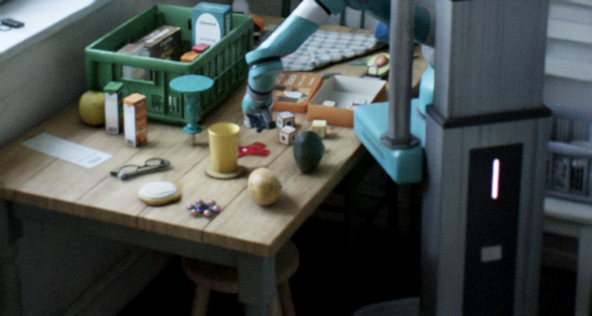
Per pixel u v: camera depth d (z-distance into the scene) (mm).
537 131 2849
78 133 3206
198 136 3187
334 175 2990
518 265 2942
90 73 3289
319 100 3346
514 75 2808
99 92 3279
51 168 3019
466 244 2885
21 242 3318
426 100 3045
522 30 2780
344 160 3055
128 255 3841
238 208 2826
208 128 2971
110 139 3171
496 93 2809
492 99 2811
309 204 2862
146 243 2891
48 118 3294
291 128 3146
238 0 3974
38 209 2992
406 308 3371
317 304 3854
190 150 3110
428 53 3032
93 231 2944
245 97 2965
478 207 2864
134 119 3097
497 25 2760
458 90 2782
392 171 2910
